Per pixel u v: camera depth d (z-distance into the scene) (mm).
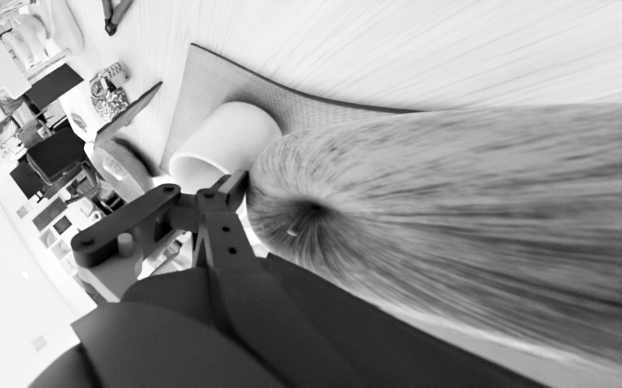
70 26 262
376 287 51
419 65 89
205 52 150
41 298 3019
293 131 130
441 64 87
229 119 134
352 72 97
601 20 74
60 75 396
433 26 83
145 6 163
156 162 418
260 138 119
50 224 4556
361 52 92
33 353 1790
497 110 52
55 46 379
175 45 176
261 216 78
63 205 4712
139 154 460
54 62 308
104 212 4418
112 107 329
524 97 86
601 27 75
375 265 50
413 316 51
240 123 127
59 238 4364
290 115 125
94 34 260
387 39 88
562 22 76
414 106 96
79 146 2325
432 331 682
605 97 81
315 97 109
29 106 3932
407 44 87
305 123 120
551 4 75
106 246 59
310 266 61
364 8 86
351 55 94
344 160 51
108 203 4506
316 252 59
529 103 86
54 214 4634
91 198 4198
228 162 114
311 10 93
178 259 427
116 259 61
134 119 363
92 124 570
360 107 101
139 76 262
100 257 59
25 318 2198
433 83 90
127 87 305
